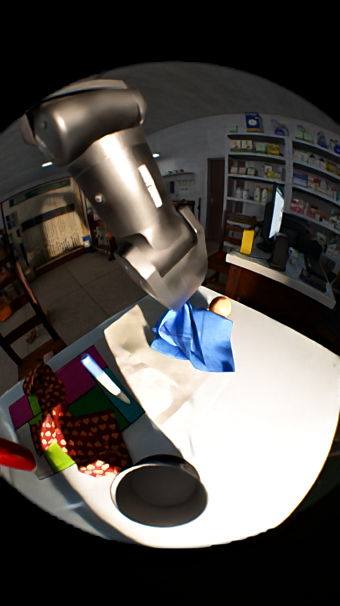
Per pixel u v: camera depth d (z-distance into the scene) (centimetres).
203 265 18.2
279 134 54.1
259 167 172.8
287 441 11.9
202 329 28.4
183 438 15.6
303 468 6.2
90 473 8.3
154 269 12.8
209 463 12.2
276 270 55.9
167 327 27.2
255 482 7.8
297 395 17.9
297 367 22.3
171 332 26.4
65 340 117.4
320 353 23.4
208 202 297.9
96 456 10.1
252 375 22.9
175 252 14.1
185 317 23.4
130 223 10.1
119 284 190.9
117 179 7.0
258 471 9.4
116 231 10.9
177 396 20.4
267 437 13.7
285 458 9.5
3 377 68.9
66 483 5.7
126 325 32.0
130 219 9.8
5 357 87.2
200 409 19.2
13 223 144.9
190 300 39.9
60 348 60.5
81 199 246.3
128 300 163.6
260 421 16.1
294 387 19.3
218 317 29.4
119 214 9.3
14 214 138.8
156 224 10.9
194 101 83.2
